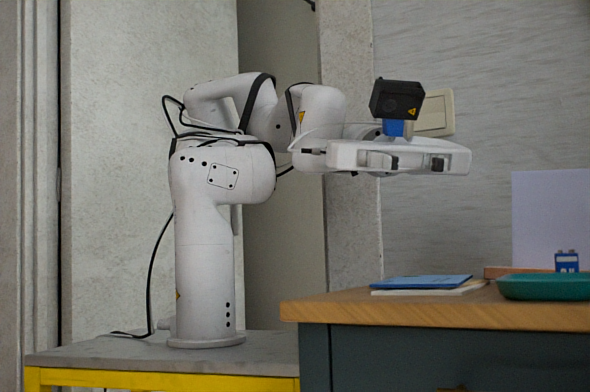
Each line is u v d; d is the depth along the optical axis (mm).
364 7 1124
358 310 680
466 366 637
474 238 1020
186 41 2126
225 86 1197
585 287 601
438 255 1048
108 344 1009
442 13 1067
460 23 1051
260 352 883
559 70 970
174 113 2044
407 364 668
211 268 961
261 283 2508
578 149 950
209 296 956
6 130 1604
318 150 876
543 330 611
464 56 1044
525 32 998
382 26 1120
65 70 1683
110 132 1785
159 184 1955
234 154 992
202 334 950
